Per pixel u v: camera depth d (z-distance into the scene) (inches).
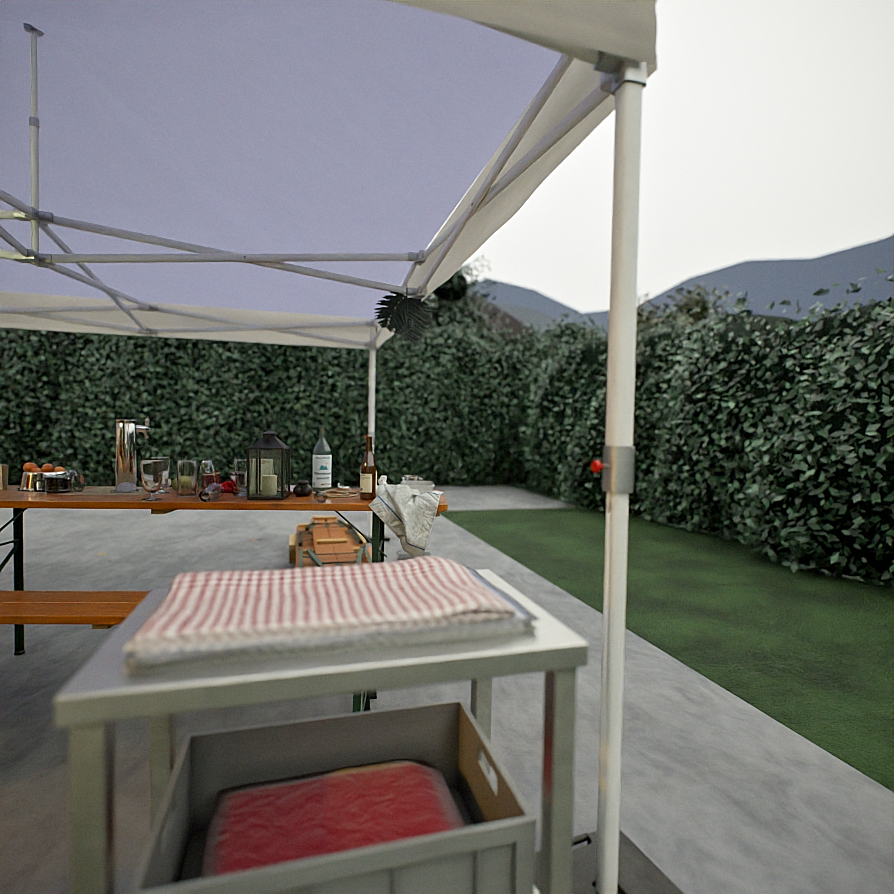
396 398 365.74
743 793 61.15
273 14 63.41
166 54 83.92
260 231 145.63
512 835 33.57
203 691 27.21
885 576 145.82
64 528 208.80
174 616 31.84
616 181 44.15
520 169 65.75
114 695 26.11
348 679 29.21
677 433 221.01
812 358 171.53
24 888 46.98
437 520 242.82
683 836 54.44
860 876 49.87
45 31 96.65
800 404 156.73
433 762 48.10
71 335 314.09
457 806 46.41
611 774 45.11
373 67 68.19
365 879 31.41
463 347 397.33
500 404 387.34
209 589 36.85
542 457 337.35
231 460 345.28
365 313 191.63
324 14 61.31
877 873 50.24
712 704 81.25
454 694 82.90
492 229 80.41
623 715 77.61
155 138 118.71
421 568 42.23
